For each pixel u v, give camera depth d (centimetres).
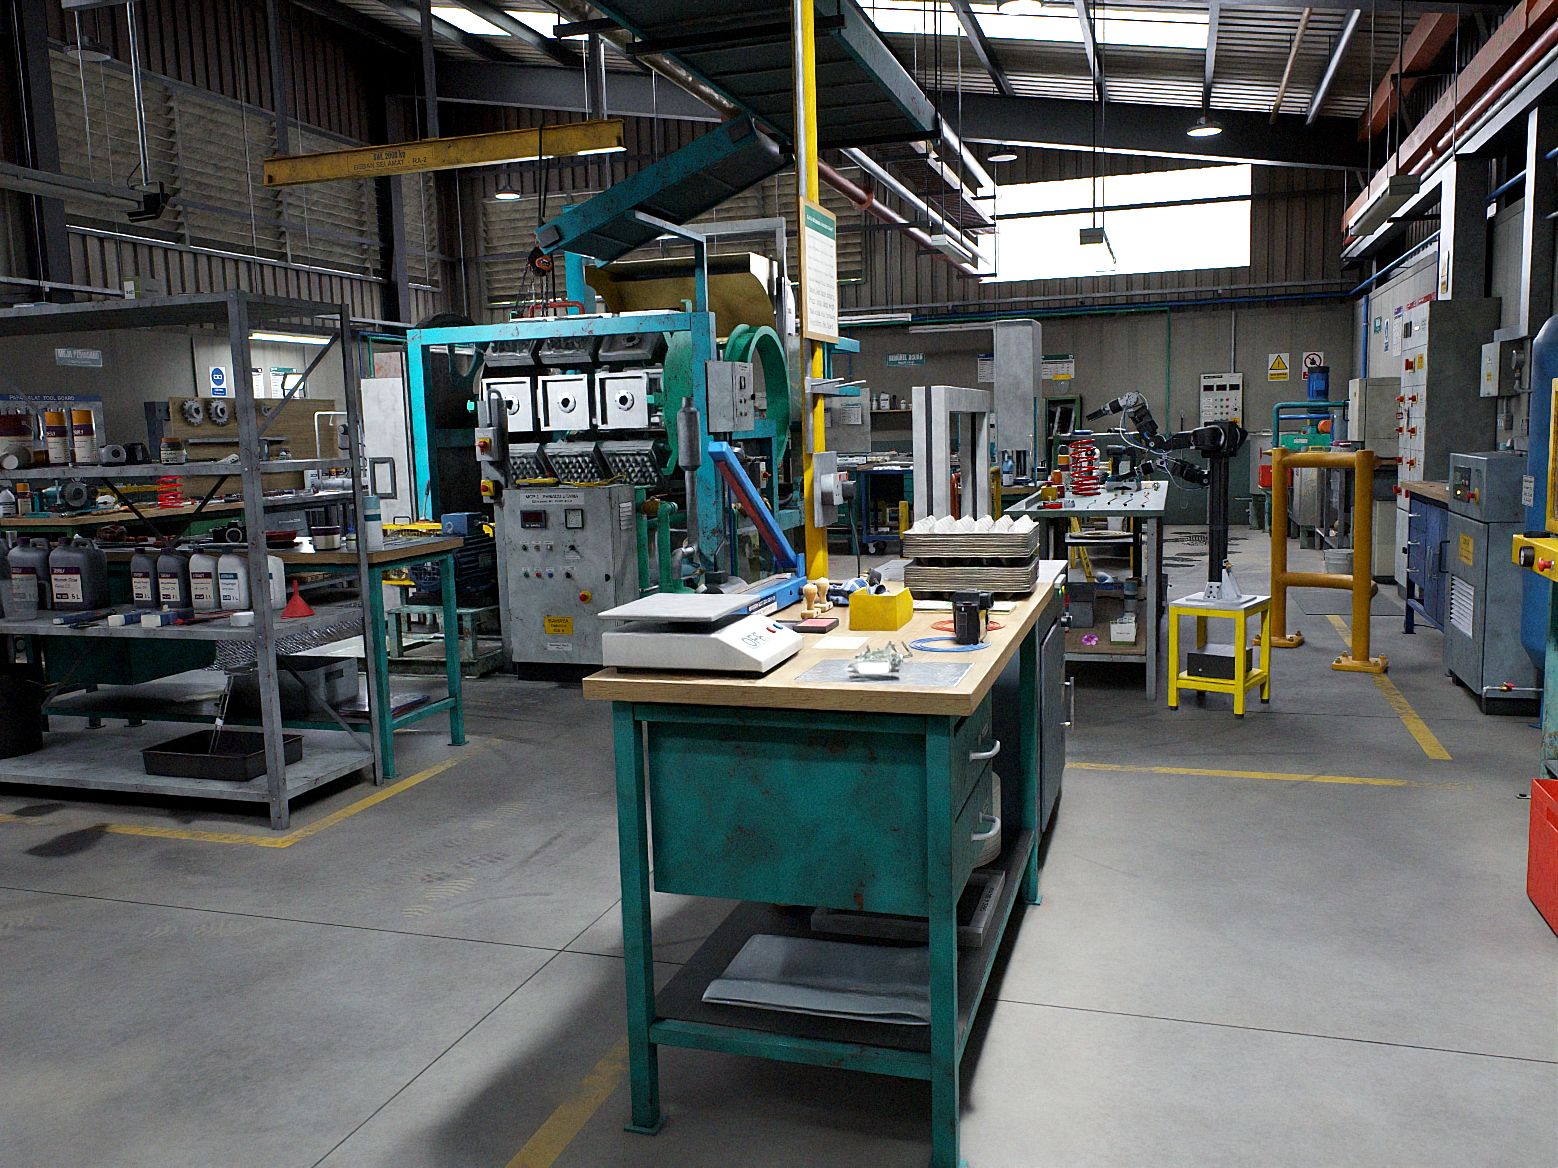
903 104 555.2
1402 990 270.5
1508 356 679.0
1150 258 1408.6
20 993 289.7
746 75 506.5
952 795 200.9
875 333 1490.2
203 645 537.6
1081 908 320.9
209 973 297.5
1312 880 335.2
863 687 199.6
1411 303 998.7
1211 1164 210.0
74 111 1104.6
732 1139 221.6
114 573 497.0
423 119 1605.1
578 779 453.8
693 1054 252.1
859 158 825.5
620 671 216.9
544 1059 251.9
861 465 1208.8
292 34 1367.3
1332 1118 222.5
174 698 520.7
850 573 1050.8
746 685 204.7
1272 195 1350.1
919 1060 208.4
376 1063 252.3
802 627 252.8
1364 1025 255.7
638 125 1577.4
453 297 1675.2
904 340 1481.1
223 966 301.3
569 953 302.7
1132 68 1180.2
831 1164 213.3
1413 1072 237.1
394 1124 229.8
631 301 1008.0
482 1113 232.6
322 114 1416.3
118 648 501.4
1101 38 1096.9
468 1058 253.2
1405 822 379.6
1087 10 1019.5
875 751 207.1
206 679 666.9
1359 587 599.9
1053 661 362.4
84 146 1111.4
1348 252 1275.7
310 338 1295.9
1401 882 331.9
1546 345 445.0
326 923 326.0
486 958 301.3
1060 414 1403.2
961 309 1480.5
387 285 1531.8
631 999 222.5
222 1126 230.8
